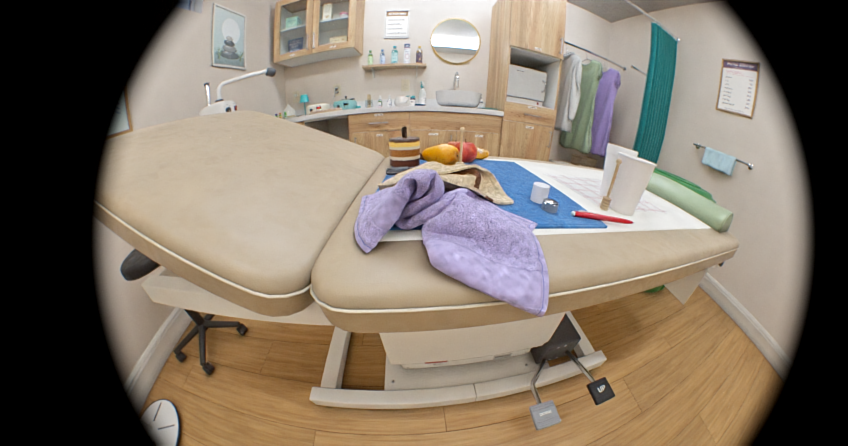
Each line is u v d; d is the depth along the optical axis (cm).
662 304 98.7
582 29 153.3
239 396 47.1
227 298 15.9
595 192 49.3
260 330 74.9
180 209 13.4
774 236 47.3
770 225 50.3
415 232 27.0
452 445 50.2
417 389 60.4
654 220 37.1
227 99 84.9
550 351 64.2
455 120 154.6
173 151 17.4
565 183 53.2
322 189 33.6
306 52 120.1
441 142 162.6
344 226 27.8
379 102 174.3
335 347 69.2
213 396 41.8
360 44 140.2
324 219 27.7
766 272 52.8
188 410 31.3
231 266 14.8
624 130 181.7
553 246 25.8
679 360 64.8
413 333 49.7
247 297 16.2
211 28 46.1
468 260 19.8
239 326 68.1
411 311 19.3
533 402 62.3
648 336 80.9
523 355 72.4
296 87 154.5
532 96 162.5
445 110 147.6
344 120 181.9
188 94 52.2
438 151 50.7
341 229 27.1
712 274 99.1
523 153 174.1
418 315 20.2
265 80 119.4
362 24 132.6
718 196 92.0
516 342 60.0
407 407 57.1
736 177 74.0
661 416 46.1
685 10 59.6
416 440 50.9
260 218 20.8
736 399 34.4
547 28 116.3
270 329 76.9
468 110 149.7
